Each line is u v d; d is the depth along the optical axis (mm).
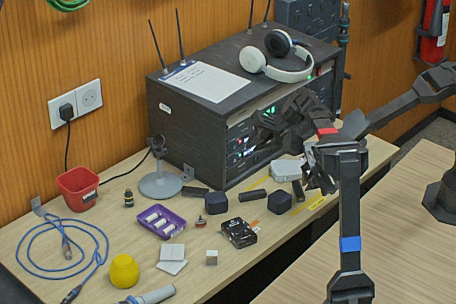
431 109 3816
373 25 3012
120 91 2104
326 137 1627
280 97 2111
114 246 1898
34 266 1833
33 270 1821
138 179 2131
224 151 1997
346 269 1563
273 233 1941
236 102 1974
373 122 1808
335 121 2382
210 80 2068
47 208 2021
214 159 2028
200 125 2008
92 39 1947
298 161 2163
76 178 2042
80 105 1999
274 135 1927
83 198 1966
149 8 2053
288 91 2129
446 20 3219
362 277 1566
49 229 1944
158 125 2150
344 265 1561
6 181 1922
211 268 1834
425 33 3265
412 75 3479
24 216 1992
